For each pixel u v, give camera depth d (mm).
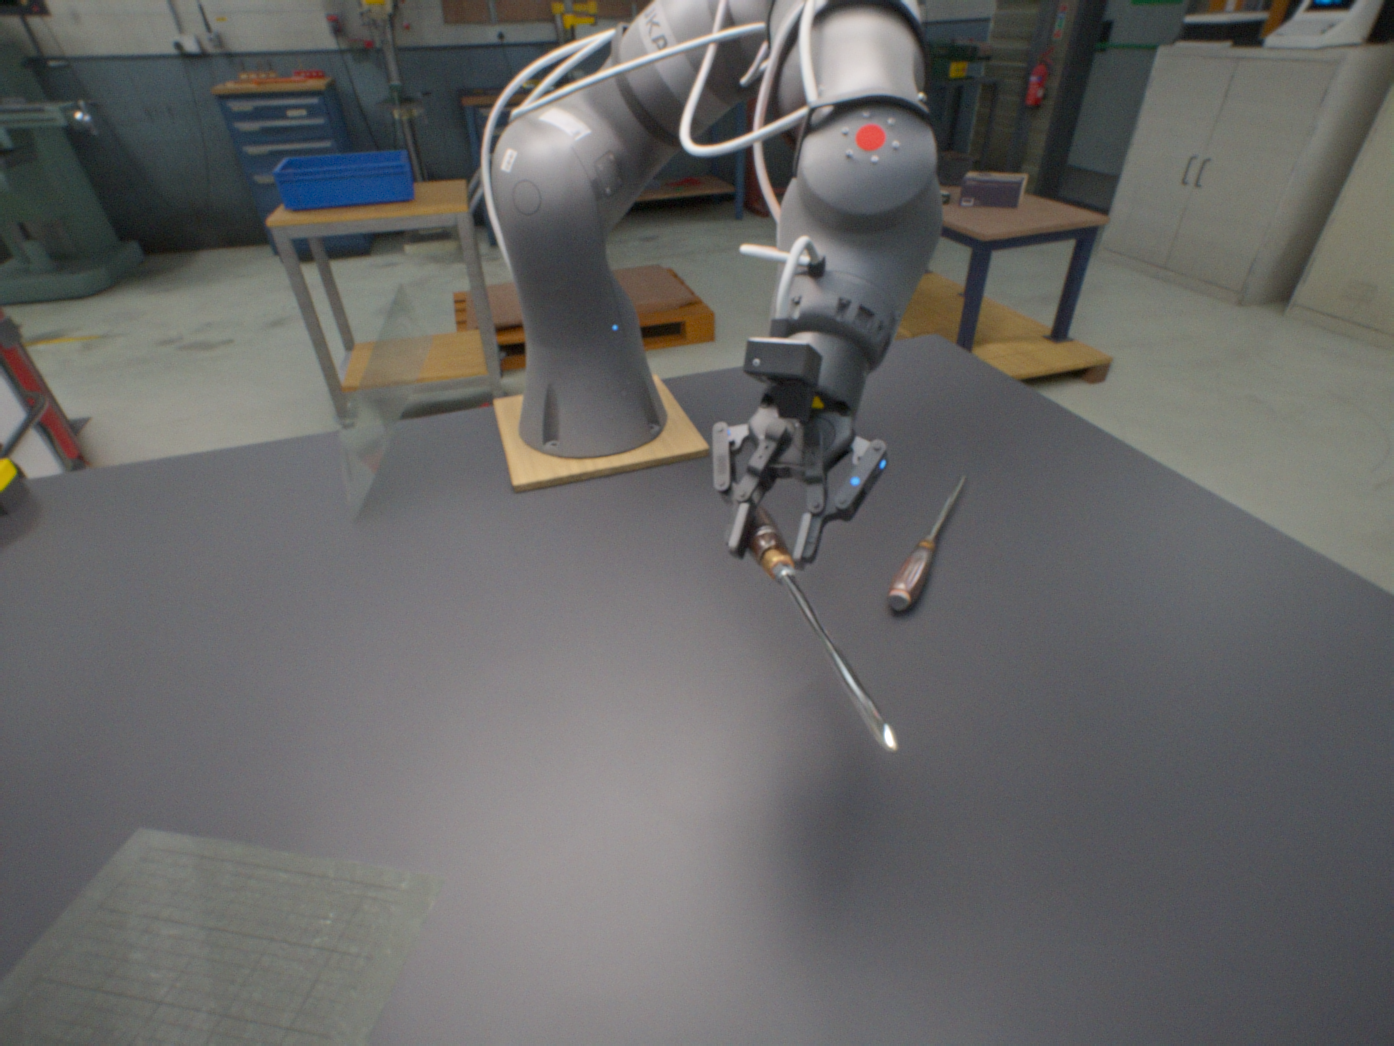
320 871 591
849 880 570
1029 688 722
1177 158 3850
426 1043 491
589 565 905
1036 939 532
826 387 530
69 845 620
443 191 2610
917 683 731
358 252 5025
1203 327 3481
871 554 904
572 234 916
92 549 968
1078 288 3014
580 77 4721
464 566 911
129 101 4731
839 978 514
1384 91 3230
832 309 538
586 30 5186
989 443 1120
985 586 848
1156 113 3918
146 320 4058
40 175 4267
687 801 631
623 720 705
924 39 628
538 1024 497
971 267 2854
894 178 522
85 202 4651
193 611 859
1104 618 799
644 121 862
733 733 688
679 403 1270
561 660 773
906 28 619
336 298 2863
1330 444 2568
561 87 5014
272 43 4763
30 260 4566
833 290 541
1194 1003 497
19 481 1076
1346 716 685
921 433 1153
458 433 1204
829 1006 500
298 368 3445
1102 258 4410
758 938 537
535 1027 496
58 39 4496
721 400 1274
